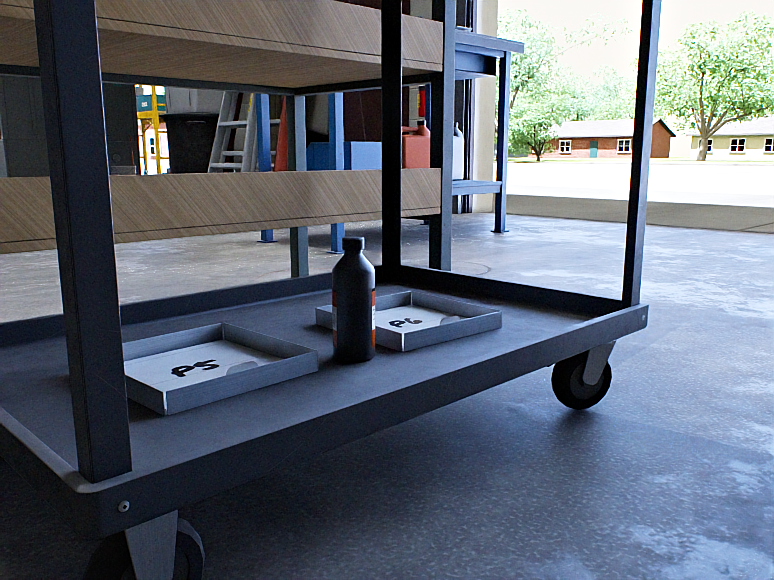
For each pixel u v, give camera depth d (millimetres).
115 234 1072
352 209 1412
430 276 1336
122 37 1087
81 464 484
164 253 2671
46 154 6146
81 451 480
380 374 812
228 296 1146
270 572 638
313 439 591
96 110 438
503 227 3404
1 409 605
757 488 798
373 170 1438
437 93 1564
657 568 644
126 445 484
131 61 1370
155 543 531
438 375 700
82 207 440
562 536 698
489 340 959
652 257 2570
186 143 5244
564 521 726
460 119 4312
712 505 759
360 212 1428
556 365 1021
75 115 429
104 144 444
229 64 1416
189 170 5291
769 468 848
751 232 3383
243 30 1178
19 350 910
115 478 477
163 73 1576
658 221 3930
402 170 1498
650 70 955
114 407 474
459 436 944
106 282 458
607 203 5345
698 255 2620
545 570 641
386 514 740
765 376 1198
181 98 5277
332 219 1378
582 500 770
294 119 1951
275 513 742
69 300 455
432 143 1596
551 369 1237
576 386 1023
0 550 673
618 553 668
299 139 1972
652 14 937
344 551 671
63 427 655
